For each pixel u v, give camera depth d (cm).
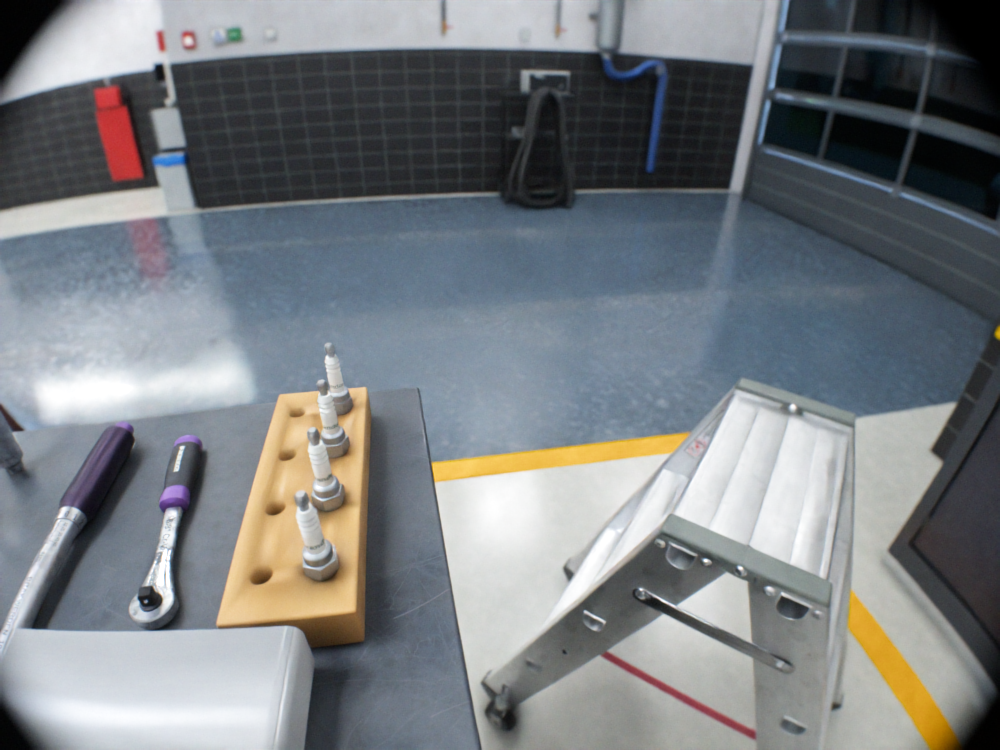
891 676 115.7
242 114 454.4
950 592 121.7
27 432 48.5
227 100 444.8
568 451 190.1
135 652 25.4
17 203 563.7
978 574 114.0
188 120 446.4
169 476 41.2
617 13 441.2
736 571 56.4
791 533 62.1
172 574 34.5
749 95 528.5
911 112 338.6
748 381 88.4
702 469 72.1
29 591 30.8
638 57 491.3
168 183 475.2
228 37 416.5
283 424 44.9
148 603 31.3
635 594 68.5
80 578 34.5
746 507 65.9
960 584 119.4
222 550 37.5
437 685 29.7
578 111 512.0
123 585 34.3
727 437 78.2
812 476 70.8
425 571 36.6
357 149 493.6
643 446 193.1
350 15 427.8
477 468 181.7
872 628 127.8
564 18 460.9
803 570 55.1
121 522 39.3
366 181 512.3
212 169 475.4
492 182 537.0
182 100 435.8
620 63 491.9
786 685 60.6
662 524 62.0
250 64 432.4
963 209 312.5
